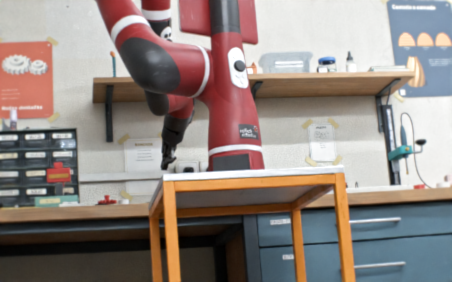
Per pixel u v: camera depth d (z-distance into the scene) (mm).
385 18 3347
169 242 1770
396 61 3306
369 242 2456
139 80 2037
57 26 3098
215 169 1994
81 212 2298
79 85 3060
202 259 2988
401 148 2866
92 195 2973
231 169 1987
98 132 3031
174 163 3053
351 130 3205
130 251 2949
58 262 2895
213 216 2402
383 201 2460
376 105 3239
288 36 3252
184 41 3172
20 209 2270
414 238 2484
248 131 2024
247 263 2376
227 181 1825
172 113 2645
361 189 2473
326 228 2443
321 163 3152
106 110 3045
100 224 2339
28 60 3044
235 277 2770
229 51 2089
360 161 3181
